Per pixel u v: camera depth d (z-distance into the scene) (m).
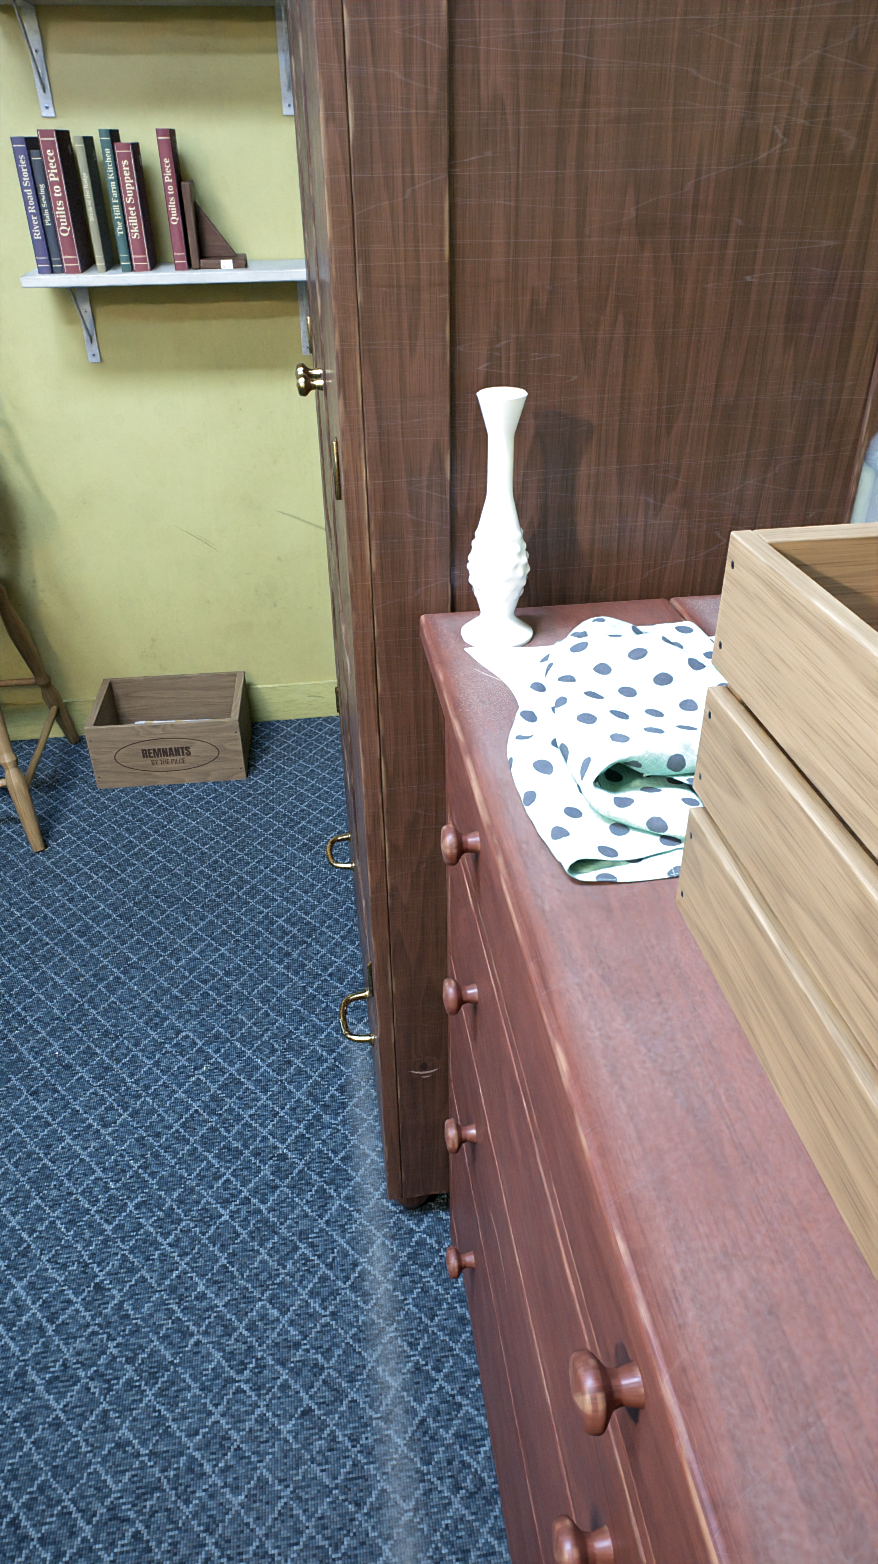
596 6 0.688
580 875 0.568
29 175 1.770
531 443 0.840
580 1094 0.445
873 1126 0.363
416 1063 1.213
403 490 0.839
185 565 2.350
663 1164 0.414
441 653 0.826
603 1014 0.485
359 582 0.877
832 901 0.378
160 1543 1.077
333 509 1.200
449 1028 1.139
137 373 2.117
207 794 2.300
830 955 0.383
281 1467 1.136
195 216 1.880
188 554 2.337
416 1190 1.345
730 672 0.453
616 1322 0.477
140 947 1.866
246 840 2.147
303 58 0.965
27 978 1.801
